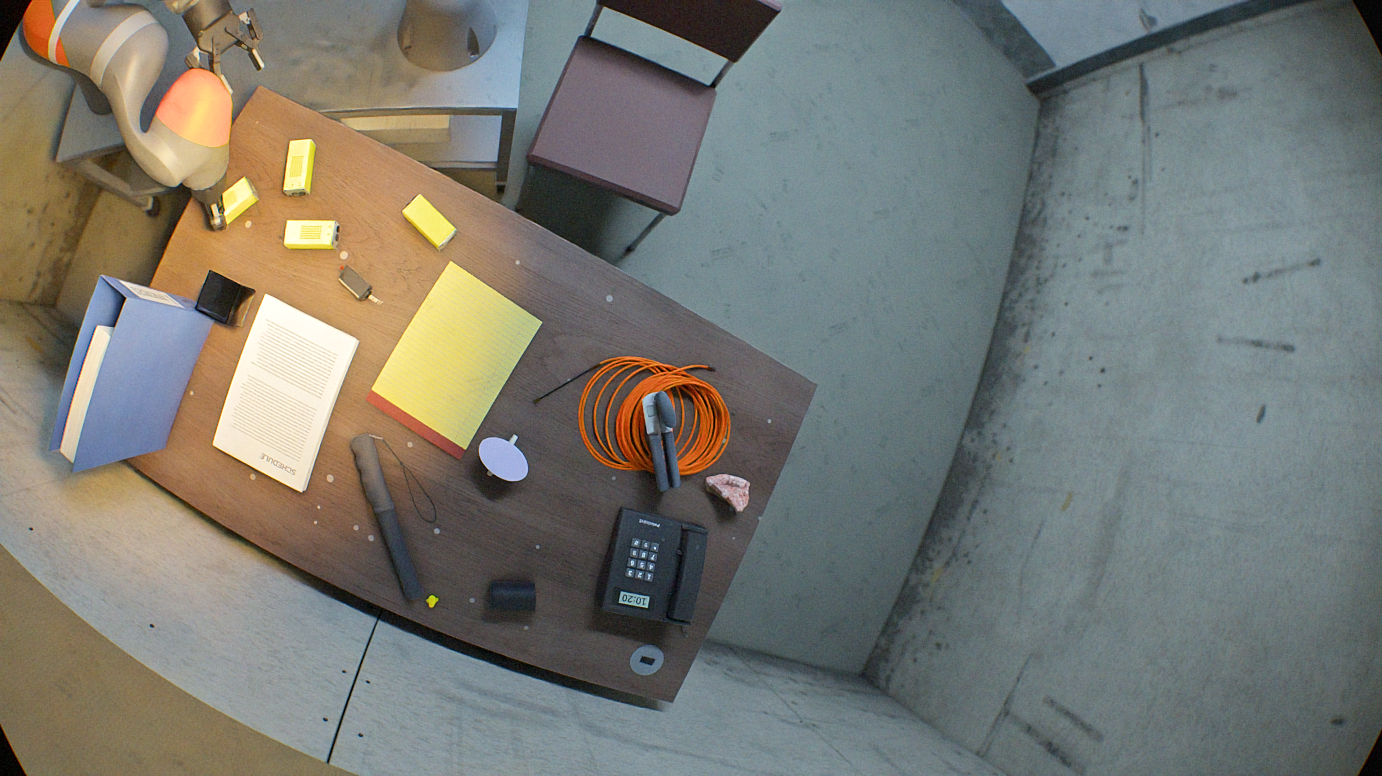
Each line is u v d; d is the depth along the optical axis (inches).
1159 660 45.04
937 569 85.66
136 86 15.84
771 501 80.03
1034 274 92.34
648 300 42.68
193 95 17.92
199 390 30.01
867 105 85.15
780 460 47.36
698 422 44.50
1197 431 52.66
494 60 41.70
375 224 34.88
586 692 43.71
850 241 83.93
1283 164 44.59
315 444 33.04
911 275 88.83
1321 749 19.50
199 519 31.90
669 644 44.19
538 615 40.15
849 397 84.51
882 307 86.54
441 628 37.36
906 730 64.80
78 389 17.63
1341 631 23.98
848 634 86.71
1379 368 27.39
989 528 79.92
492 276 38.31
